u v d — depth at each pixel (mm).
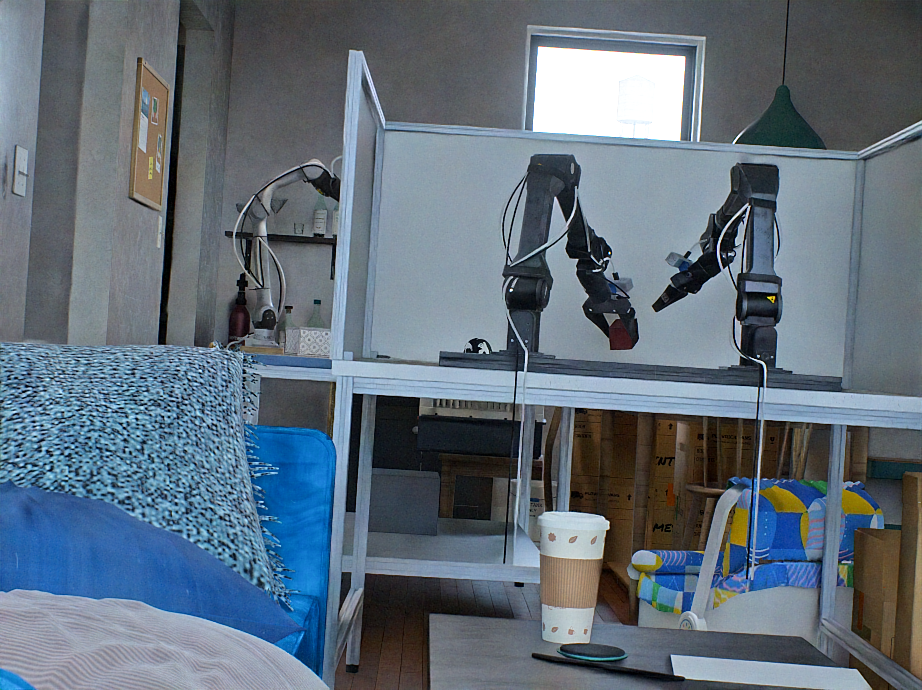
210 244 8086
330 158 8456
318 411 8451
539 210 3584
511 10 8475
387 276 4598
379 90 8462
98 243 5624
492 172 4600
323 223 8350
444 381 3503
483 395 3514
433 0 8468
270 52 8452
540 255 3562
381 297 4598
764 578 4610
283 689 1529
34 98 4428
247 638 1577
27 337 5867
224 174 8442
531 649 2230
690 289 3989
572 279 4599
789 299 4600
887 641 4291
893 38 8509
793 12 8500
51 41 5872
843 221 4601
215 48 7818
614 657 2172
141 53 5935
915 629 3996
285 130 8452
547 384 3503
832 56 8503
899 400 3504
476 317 4598
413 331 4598
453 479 6990
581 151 4601
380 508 5811
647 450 5782
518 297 3548
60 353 2728
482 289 4599
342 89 8458
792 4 8500
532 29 8561
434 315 4598
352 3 8461
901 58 8509
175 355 2768
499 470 6629
